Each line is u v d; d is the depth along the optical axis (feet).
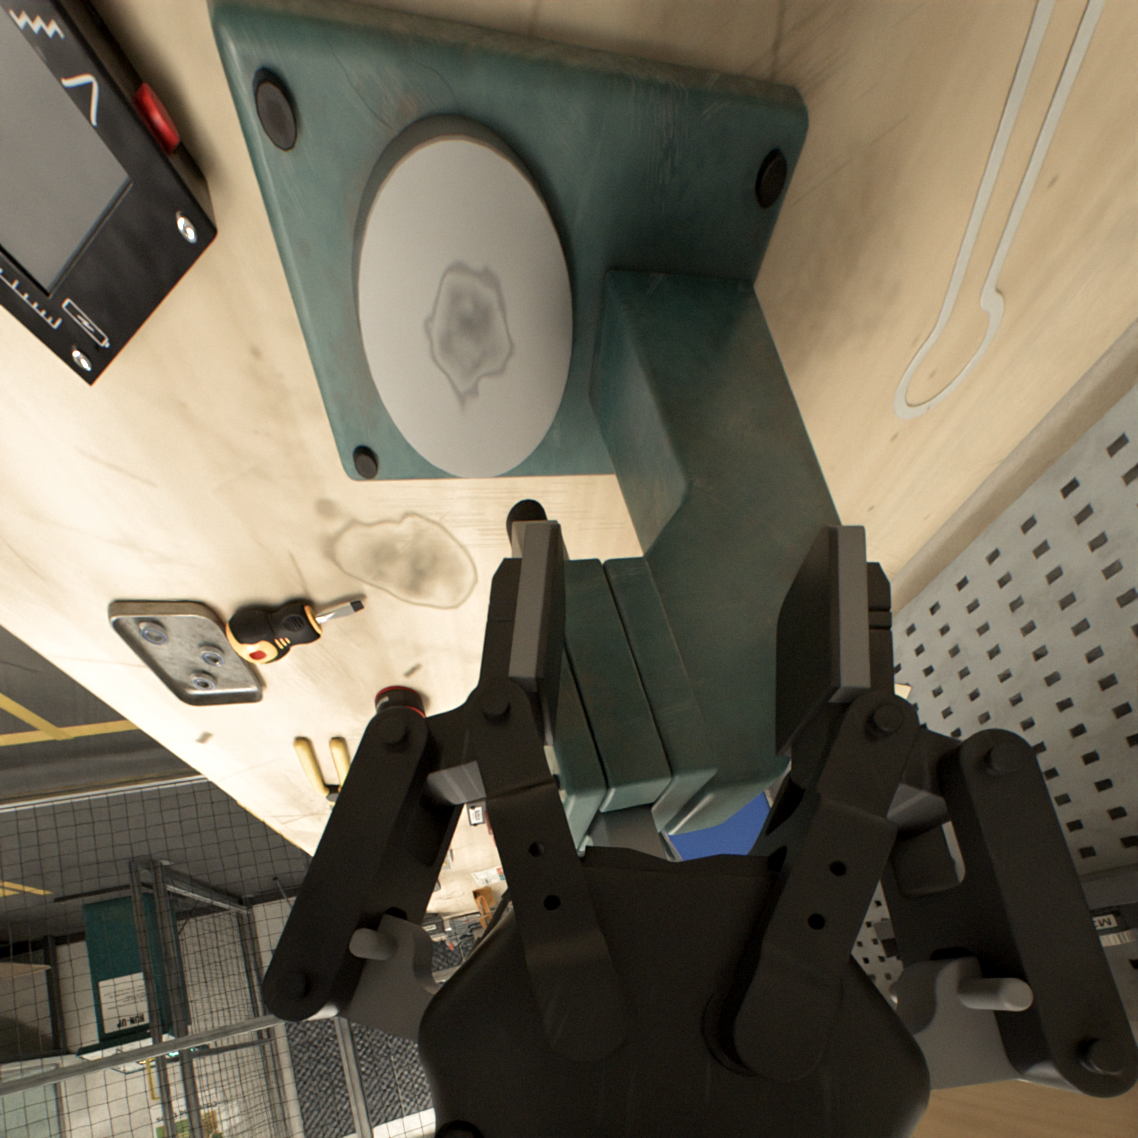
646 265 0.629
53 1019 8.888
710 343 0.621
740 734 0.503
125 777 4.869
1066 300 0.862
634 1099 0.208
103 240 0.489
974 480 1.208
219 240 0.557
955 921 0.238
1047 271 0.810
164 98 0.469
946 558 1.356
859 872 0.199
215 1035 4.568
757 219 0.615
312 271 0.559
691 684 0.505
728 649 0.523
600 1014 0.188
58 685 3.954
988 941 0.220
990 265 0.781
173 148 0.467
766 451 0.598
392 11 0.449
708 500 0.563
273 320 0.629
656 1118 0.206
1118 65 0.612
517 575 0.275
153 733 1.294
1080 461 1.002
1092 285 0.849
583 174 0.543
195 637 1.043
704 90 0.519
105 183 0.463
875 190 0.662
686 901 0.222
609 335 0.645
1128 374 0.961
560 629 0.308
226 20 0.415
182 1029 6.988
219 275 0.582
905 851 0.280
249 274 0.587
